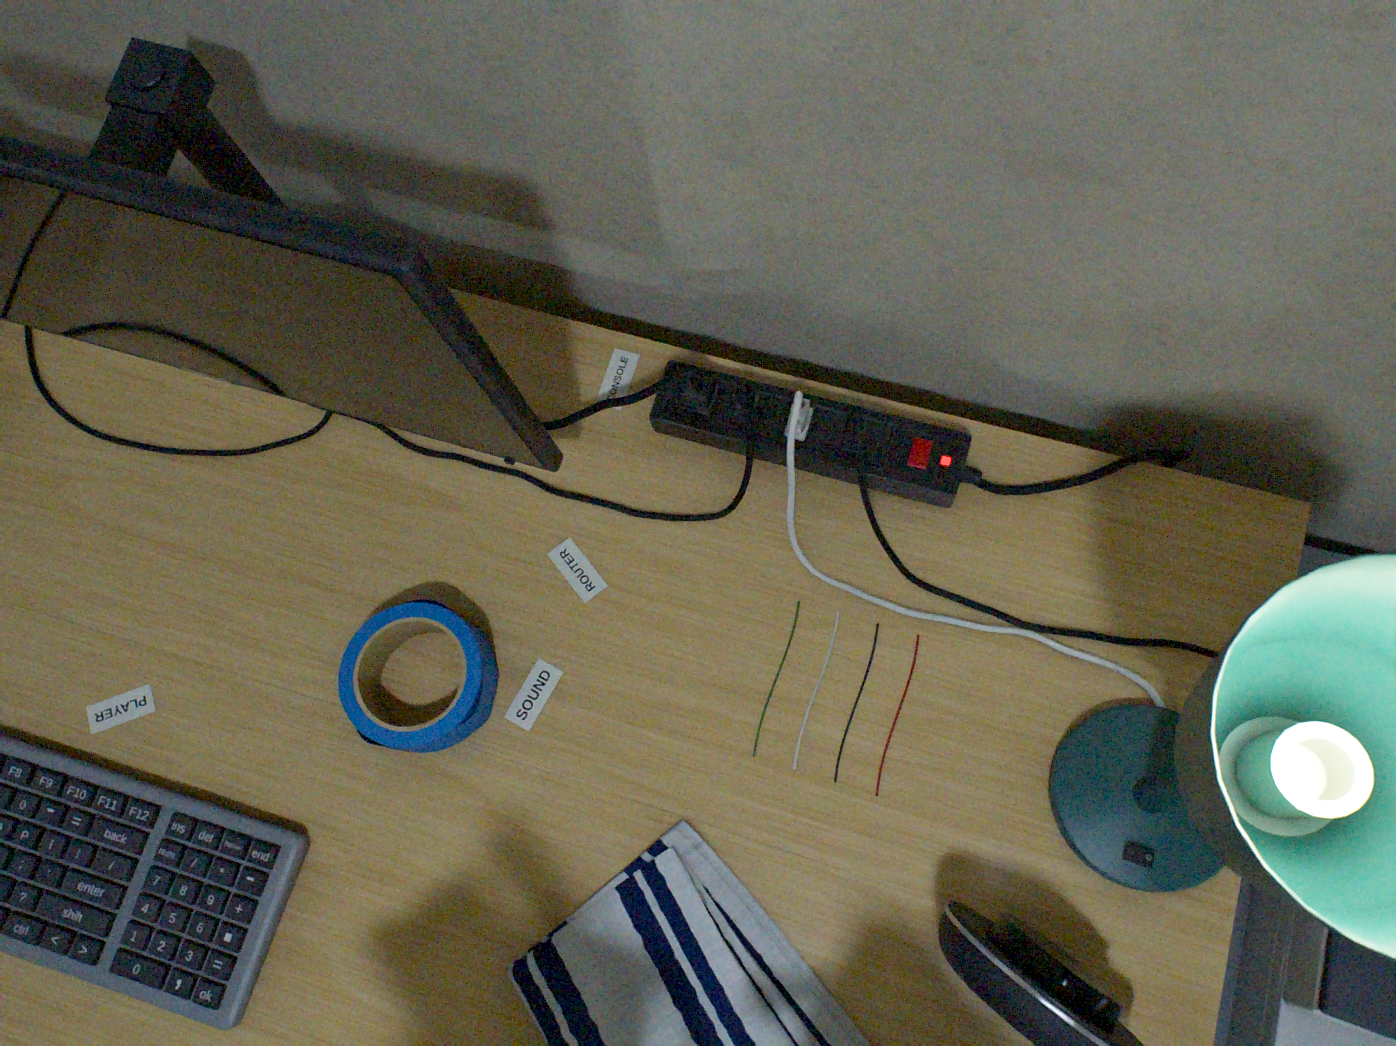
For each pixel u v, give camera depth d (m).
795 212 0.789
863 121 0.673
